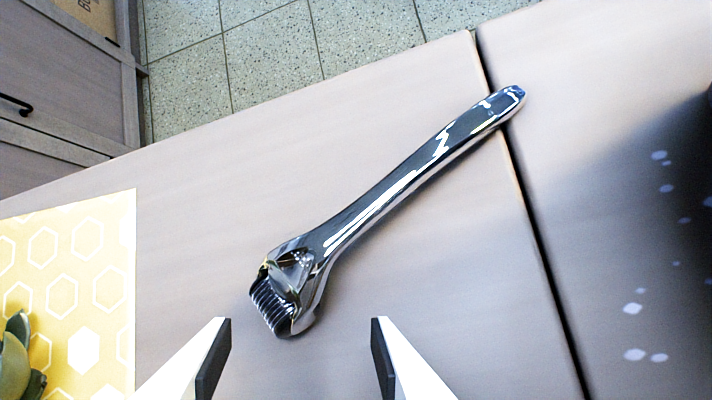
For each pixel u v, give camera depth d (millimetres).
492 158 184
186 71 1418
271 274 172
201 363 103
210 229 221
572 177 173
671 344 152
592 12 184
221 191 223
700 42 168
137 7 1553
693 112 164
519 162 182
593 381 157
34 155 975
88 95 1170
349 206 168
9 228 265
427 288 182
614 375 155
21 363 202
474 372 170
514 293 171
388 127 202
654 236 160
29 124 975
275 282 170
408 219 190
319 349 191
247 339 202
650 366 152
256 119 225
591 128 174
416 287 183
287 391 191
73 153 1067
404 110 201
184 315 215
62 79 1103
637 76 173
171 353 213
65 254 247
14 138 933
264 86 1310
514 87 181
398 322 183
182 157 235
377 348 117
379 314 186
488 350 170
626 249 162
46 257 251
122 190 244
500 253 176
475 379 169
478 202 182
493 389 166
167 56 1458
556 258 169
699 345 149
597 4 184
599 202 168
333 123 211
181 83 1414
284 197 211
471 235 181
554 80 183
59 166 1028
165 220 230
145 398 86
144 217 235
